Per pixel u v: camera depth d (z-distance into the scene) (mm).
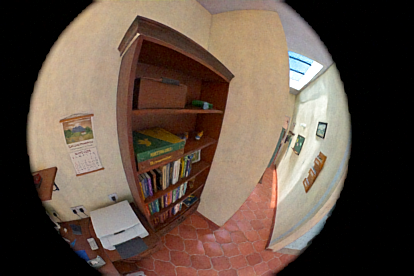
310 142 923
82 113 329
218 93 872
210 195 1166
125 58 315
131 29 187
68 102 235
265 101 625
